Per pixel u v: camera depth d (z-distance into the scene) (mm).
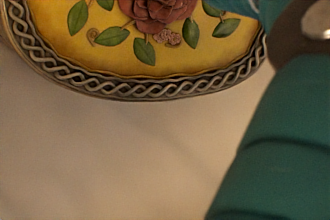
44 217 240
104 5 192
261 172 64
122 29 196
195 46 204
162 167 250
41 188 237
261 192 63
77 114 234
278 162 64
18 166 232
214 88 210
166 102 244
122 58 199
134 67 201
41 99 229
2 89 224
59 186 239
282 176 63
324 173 63
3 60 221
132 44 198
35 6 187
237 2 99
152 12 196
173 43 202
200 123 250
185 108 247
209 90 210
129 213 251
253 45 211
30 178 235
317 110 66
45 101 229
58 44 192
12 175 232
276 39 76
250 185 64
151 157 247
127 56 199
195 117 249
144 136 244
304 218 61
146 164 248
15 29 186
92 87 198
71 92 231
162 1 194
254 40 212
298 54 73
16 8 185
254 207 62
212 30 205
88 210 245
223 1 102
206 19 204
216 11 203
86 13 191
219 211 65
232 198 64
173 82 206
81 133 236
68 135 235
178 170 252
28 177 234
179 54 204
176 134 248
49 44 191
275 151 65
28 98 227
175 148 250
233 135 256
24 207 237
